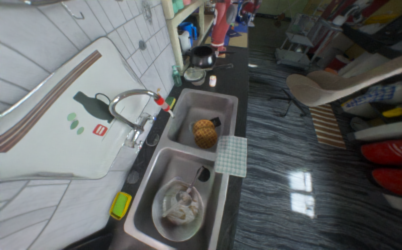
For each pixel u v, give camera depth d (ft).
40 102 0.578
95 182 1.140
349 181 3.312
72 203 0.889
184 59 2.917
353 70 4.219
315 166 3.759
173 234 1.330
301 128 4.594
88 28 0.743
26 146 0.541
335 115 4.768
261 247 2.788
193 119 2.901
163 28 1.719
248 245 2.856
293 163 3.914
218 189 1.630
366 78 2.115
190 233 1.304
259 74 6.562
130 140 1.337
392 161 2.905
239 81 2.611
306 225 2.899
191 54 2.539
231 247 1.184
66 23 0.597
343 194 3.145
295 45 8.372
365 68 3.854
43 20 0.501
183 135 2.686
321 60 6.536
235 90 2.469
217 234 1.263
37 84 0.550
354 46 5.314
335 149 3.969
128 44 1.181
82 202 0.996
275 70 6.694
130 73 1.335
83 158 0.937
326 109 4.970
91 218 1.117
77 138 0.863
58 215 0.766
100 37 0.800
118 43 1.056
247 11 3.038
